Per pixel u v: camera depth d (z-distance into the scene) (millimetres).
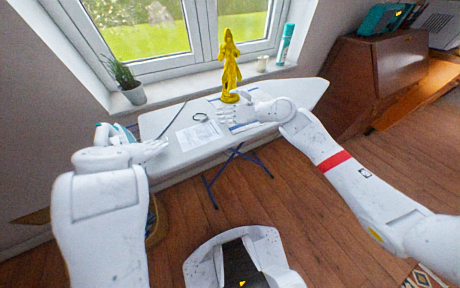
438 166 1432
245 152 1570
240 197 1247
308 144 368
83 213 169
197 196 1257
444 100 2194
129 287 172
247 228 819
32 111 511
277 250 709
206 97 740
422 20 1090
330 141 349
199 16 693
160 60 750
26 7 402
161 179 1200
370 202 276
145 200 210
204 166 1361
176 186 1319
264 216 1146
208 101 714
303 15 801
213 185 1322
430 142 1641
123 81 574
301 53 932
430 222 195
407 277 902
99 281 159
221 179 1361
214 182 1341
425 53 1049
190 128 586
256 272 358
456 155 1518
